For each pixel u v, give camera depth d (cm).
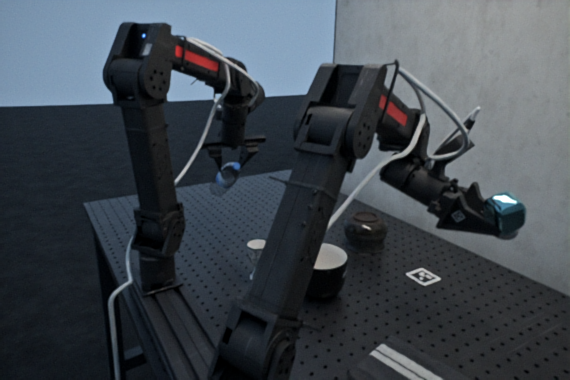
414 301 80.1
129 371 169.5
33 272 242.2
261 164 466.1
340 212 57.6
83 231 293.3
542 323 75.5
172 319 67.6
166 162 71.2
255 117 788.3
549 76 93.7
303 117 50.5
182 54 71.2
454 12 109.6
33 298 218.2
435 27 114.8
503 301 81.2
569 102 91.4
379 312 76.5
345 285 84.8
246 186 145.0
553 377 63.9
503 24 100.0
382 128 60.6
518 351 68.5
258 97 94.3
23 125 658.3
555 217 97.2
